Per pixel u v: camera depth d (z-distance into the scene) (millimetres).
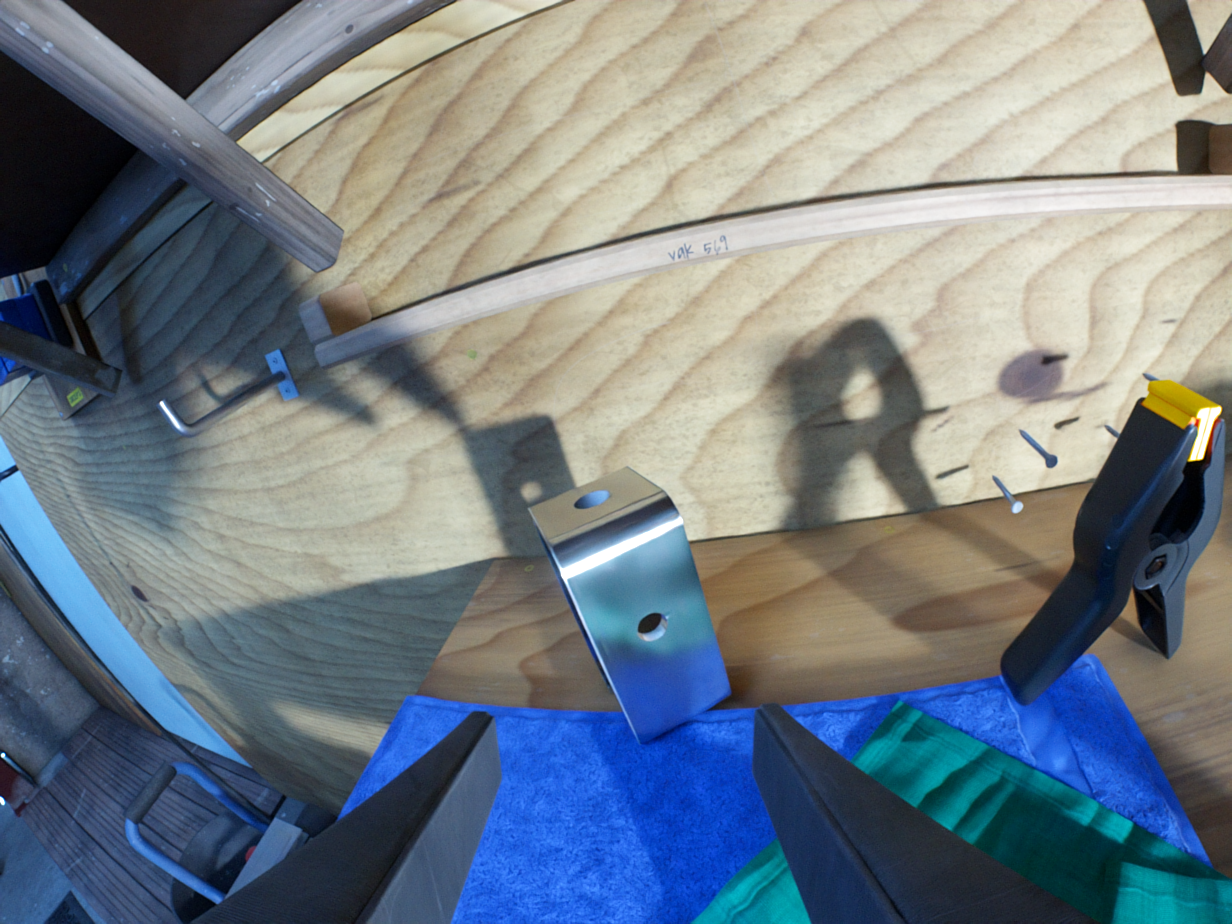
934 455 309
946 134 218
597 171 267
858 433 313
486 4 224
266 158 288
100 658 1193
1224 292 204
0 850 834
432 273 313
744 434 329
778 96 229
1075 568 161
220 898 503
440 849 54
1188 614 172
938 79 205
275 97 247
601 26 225
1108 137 190
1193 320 220
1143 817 111
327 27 218
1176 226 199
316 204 300
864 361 291
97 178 270
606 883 165
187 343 381
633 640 203
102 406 459
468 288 264
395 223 300
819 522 350
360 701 622
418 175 282
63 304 374
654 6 215
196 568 568
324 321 284
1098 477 145
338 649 562
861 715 206
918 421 301
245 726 859
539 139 262
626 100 245
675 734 227
